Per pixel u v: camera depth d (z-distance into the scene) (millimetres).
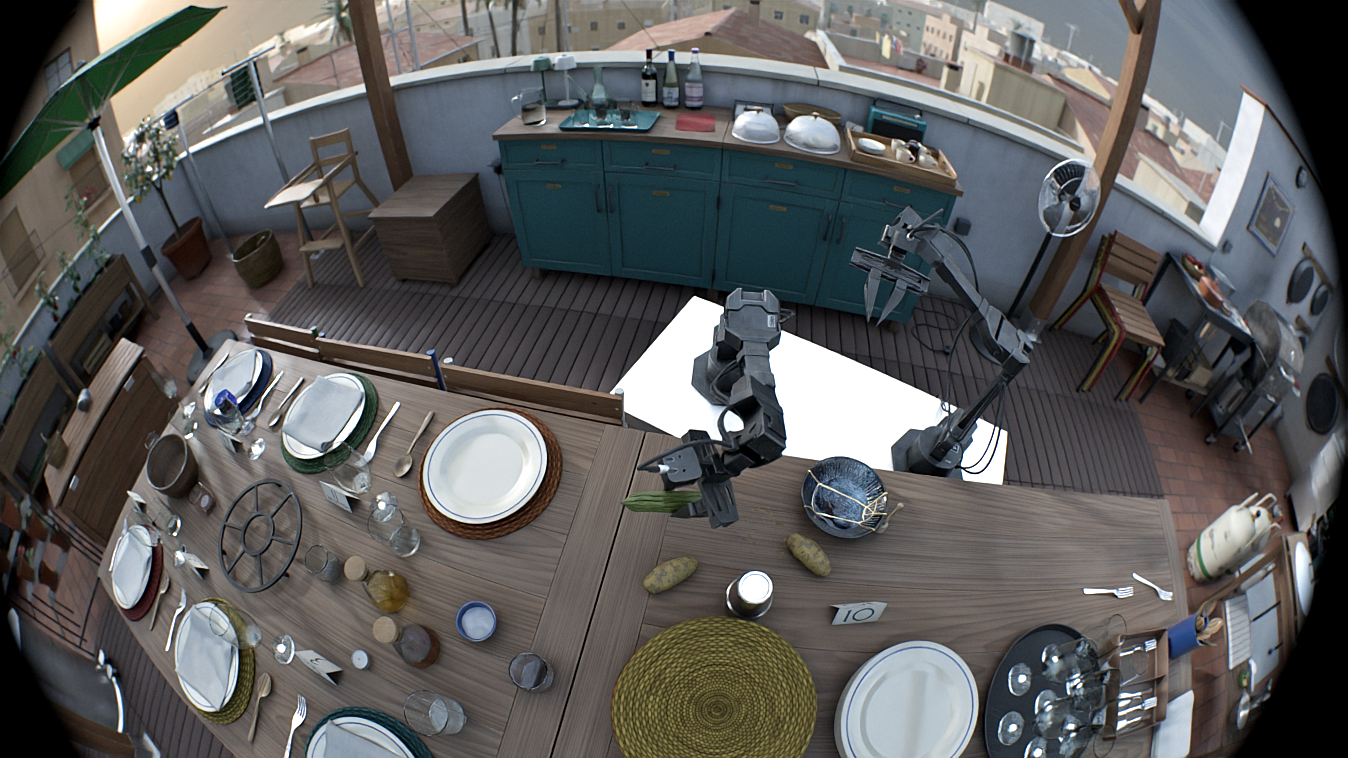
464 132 2401
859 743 550
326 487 858
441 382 1189
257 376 1091
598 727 629
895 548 821
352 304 2511
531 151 1946
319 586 750
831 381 1267
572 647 722
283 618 689
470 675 675
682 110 2003
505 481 920
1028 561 761
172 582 669
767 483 930
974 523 838
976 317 761
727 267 2213
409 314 2426
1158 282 1760
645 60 1946
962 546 807
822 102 1912
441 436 970
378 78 1977
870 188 1732
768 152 1718
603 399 1044
